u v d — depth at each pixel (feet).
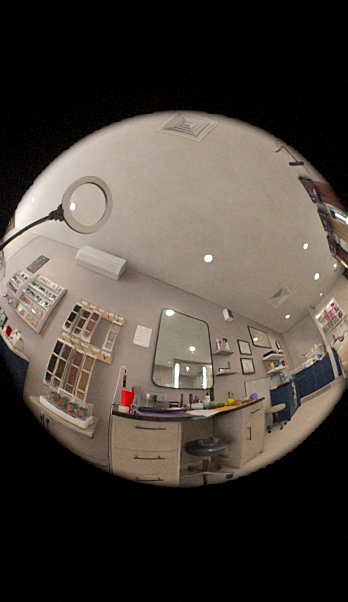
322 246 3.555
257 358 6.085
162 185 3.251
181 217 4.243
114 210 3.819
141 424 1.237
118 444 0.717
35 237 3.079
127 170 2.561
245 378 4.647
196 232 4.684
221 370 4.169
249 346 6.383
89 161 1.563
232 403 2.754
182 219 4.303
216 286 6.687
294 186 1.982
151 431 1.192
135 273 5.947
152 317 4.741
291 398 3.156
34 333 1.660
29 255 2.455
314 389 3.446
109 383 2.421
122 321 3.898
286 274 5.674
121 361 3.057
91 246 4.915
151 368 3.374
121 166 2.349
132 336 3.801
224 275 6.152
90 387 2.027
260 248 4.863
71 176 1.762
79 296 3.542
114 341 3.245
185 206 3.903
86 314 3.196
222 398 3.513
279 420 2.557
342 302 3.962
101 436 1.096
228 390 3.868
